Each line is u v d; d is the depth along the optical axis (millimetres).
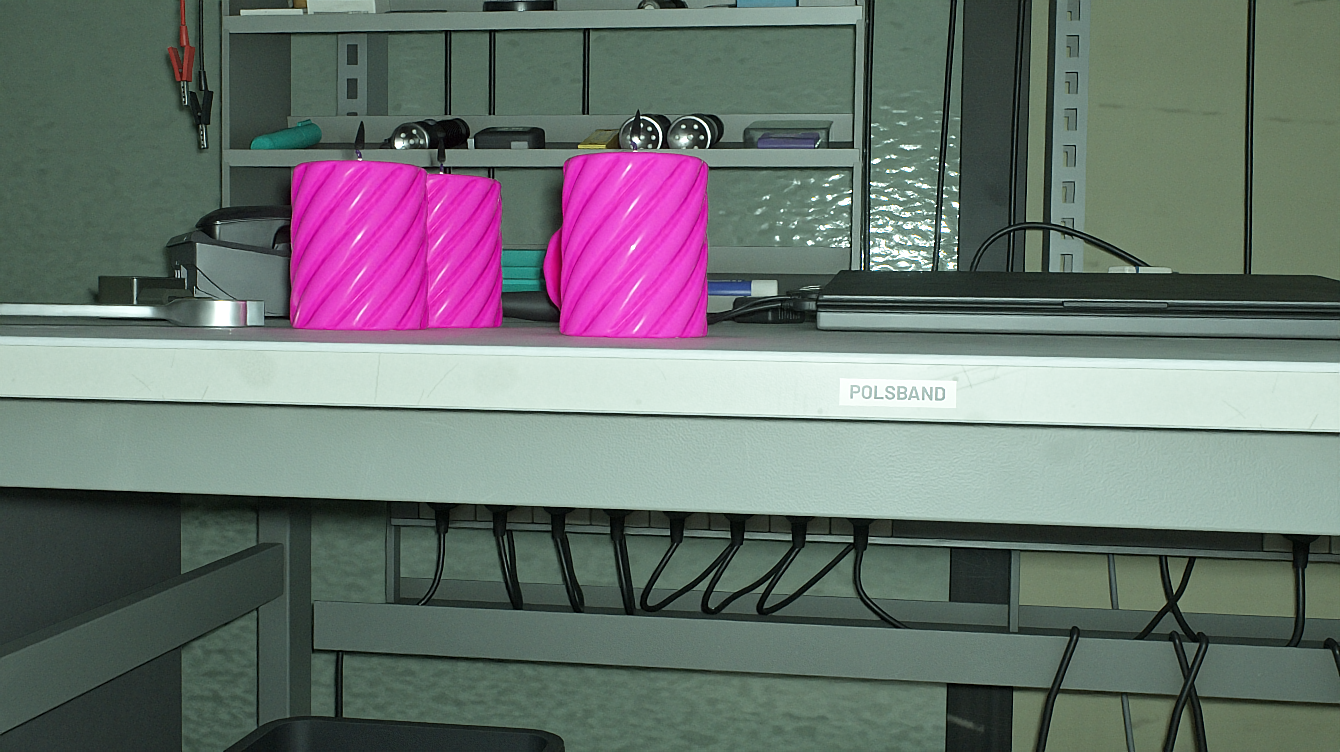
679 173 675
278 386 555
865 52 1222
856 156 1158
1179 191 1376
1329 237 1357
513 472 595
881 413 520
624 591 1263
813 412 524
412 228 752
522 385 540
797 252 1304
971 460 567
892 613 1323
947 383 516
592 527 1290
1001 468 565
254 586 1263
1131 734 1314
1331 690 1074
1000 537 1235
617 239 670
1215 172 1370
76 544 1070
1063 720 1417
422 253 761
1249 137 1269
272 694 1333
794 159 1166
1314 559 1199
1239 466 551
